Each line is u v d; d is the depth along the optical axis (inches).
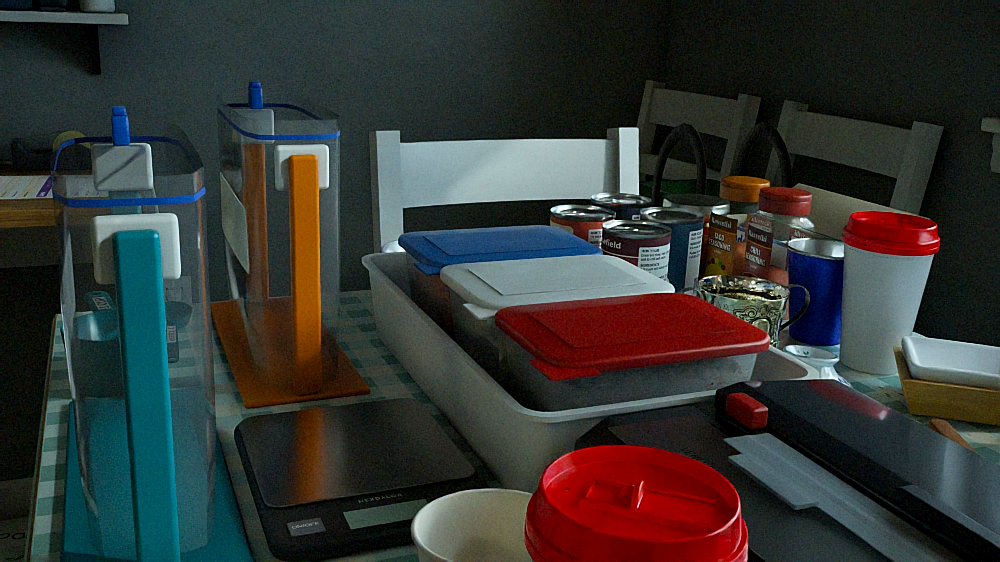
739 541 14.52
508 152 50.20
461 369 28.68
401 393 33.50
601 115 91.21
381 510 24.45
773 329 36.96
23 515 79.92
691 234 43.00
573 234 42.65
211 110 77.43
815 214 49.09
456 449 27.81
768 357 29.50
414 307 32.22
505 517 22.75
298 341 31.84
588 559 13.80
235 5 75.98
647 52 91.28
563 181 51.47
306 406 32.11
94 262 19.81
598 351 25.71
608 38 89.31
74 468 26.88
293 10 77.78
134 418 20.71
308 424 29.07
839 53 70.72
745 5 80.50
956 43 61.04
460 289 31.21
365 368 35.65
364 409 30.30
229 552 23.11
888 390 35.53
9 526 74.75
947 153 62.31
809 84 73.94
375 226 47.80
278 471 26.10
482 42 84.69
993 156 58.53
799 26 74.52
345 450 27.48
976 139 60.16
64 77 72.68
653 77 92.27
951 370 32.26
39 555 23.05
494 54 85.42
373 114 82.66
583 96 89.93
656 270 40.18
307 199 30.66
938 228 63.42
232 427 30.32
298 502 24.53
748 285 39.38
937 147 61.05
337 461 26.80
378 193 46.82
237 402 32.21
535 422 24.33
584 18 87.83
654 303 30.01
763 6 78.35
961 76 60.87
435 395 31.93
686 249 43.10
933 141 60.80
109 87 74.07
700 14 86.57
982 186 60.00
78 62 72.77
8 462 78.75
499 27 84.92
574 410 24.43
